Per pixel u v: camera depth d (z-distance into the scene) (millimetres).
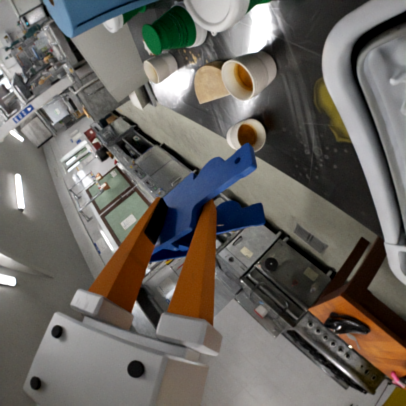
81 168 5400
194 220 131
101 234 4067
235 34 294
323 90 254
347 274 1458
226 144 2395
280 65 279
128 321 115
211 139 2589
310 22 200
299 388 2129
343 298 853
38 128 2378
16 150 4637
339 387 2003
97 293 105
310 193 1812
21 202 3213
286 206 2282
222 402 2205
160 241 149
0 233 2331
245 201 3069
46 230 3442
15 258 2117
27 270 2273
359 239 1603
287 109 329
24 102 2025
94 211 4351
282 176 1981
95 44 1312
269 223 2927
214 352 90
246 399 2179
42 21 4299
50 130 2498
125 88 1563
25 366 1290
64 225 4160
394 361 792
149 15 400
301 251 2707
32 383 56
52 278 2646
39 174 4925
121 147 4908
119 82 1420
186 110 603
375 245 951
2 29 3914
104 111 2863
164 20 291
